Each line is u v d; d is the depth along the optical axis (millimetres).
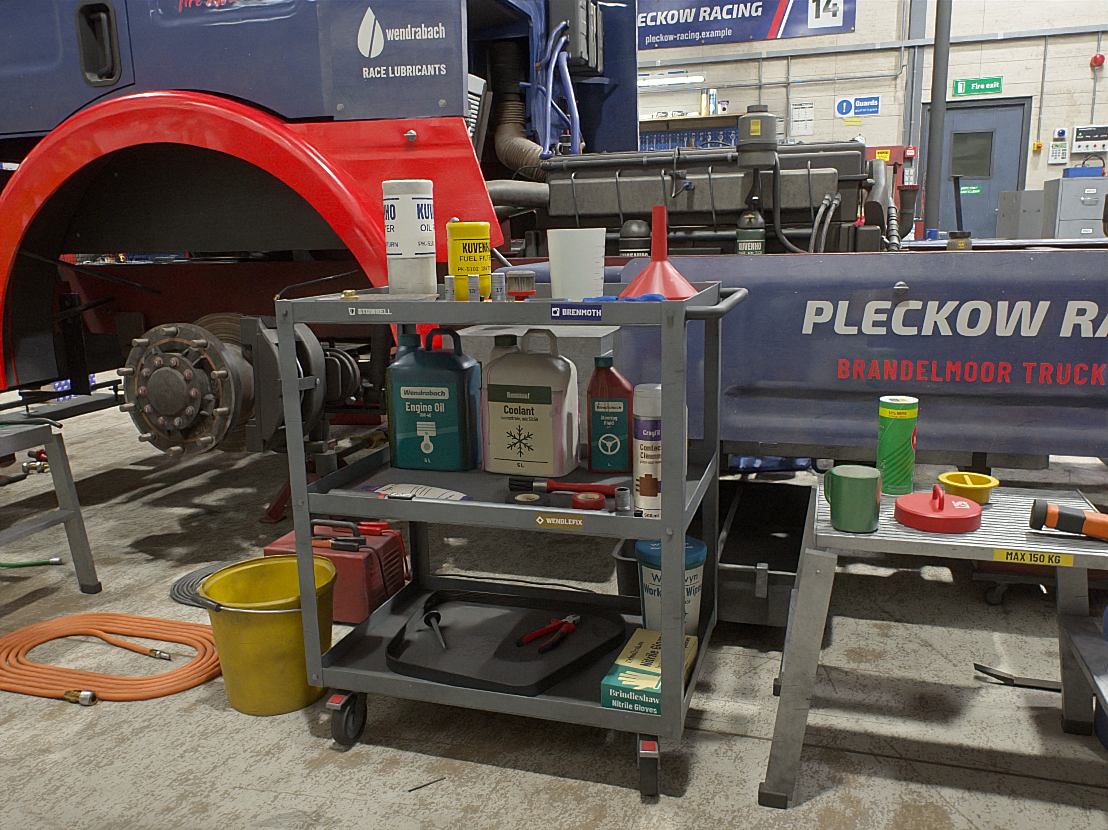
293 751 1768
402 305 1538
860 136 7926
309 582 1712
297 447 1658
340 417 4793
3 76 2597
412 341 1939
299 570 1713
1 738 1840
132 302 3484
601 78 4162
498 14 3503
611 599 2070
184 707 1944
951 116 8064
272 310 3301
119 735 1840
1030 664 2041
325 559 2065
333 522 2390
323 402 2838
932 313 1918
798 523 2753
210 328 2722
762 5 8282
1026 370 1886
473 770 1691
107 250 2866
